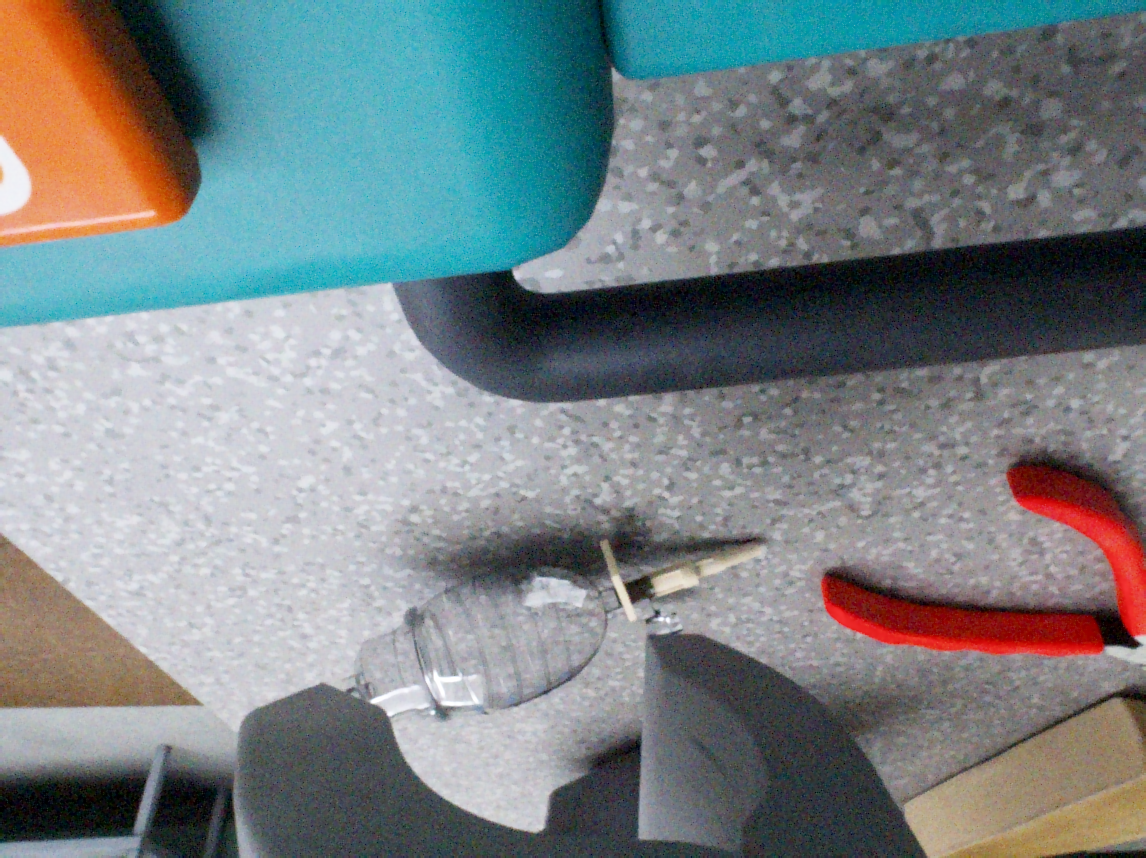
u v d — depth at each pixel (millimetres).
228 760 2992
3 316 92
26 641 1344
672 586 261
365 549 267
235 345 201
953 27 80
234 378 210
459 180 78
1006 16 79
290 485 242
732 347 128
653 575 262
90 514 252
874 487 244
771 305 126
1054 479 232
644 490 244
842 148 164
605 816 361
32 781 3139
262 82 71
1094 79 153
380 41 69
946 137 162
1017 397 216
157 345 201
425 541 263
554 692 346
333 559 271
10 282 87
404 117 74
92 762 2999
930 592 288
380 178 78
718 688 168
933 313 124
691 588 285
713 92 155
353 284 91
